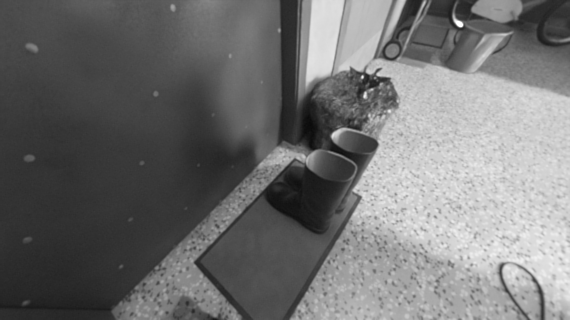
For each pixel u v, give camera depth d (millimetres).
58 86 290
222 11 434
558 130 1065
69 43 279
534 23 1886
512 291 619
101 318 544
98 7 283
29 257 362
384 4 1224
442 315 585
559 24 1810
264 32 563
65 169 343
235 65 540
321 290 627
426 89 1324
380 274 653
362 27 1099
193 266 674
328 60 885
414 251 696
